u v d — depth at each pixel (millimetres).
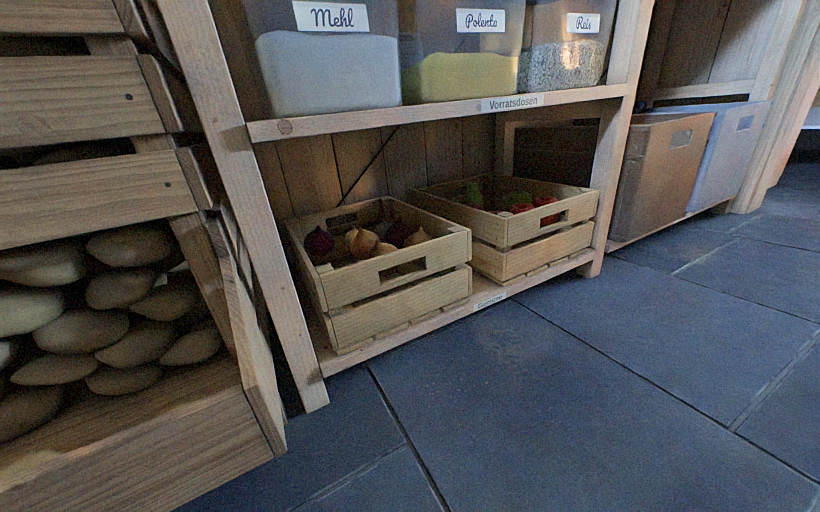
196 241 355
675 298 700
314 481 421
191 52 299
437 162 914
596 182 720
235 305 326
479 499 382
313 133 367
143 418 365
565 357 575
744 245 886
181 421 261
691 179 831
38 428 368
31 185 270
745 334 581
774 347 546
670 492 368
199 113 318
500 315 709
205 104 318
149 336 396
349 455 449
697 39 1075
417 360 607
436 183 938
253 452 307
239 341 304
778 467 380
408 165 872
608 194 715
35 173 269
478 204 770
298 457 454
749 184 1051
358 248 635
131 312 551
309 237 683
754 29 957
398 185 878
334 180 789
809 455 388
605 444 426
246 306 365
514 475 402
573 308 705
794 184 1315
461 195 962
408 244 601
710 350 555
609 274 820
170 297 384
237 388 281
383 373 586
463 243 551
